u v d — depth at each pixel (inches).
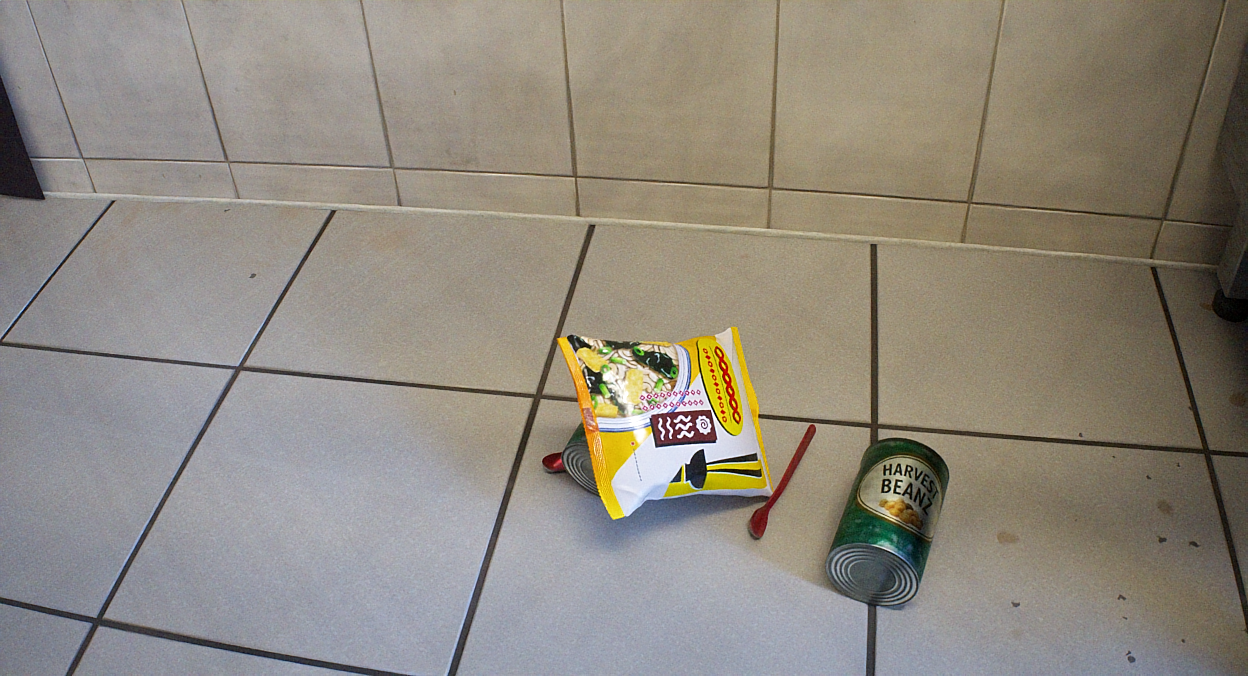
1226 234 41.49
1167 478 34.64
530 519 34.84
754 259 44.31
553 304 42.75
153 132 47.37
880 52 39.27
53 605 32.71
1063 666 29.72
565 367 40.05
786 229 45.34
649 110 42.65
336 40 42.75
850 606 31.81
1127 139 39.64
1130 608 30.98
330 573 33.51
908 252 44.23
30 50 45.29
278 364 40.87
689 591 32.52
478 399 39.02
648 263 44.41
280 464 37.04
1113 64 37.75
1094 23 36.86
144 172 49.05
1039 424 36.79
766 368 39.53
